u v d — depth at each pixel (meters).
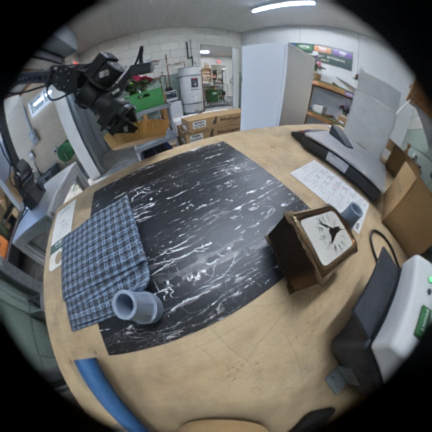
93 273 0.148
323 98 1.576
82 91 0.122
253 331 0.118
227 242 0.191
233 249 0.184
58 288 0.125
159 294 0.147
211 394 0.065
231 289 0.151
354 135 0.378
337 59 0.774
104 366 0.067
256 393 0.061
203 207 0.231
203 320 0.129
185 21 0.987
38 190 0.266
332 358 0.069
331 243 0.118
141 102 0.928
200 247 0.188
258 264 0.169
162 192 0.258
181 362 0.095
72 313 0.103
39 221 0.216
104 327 0.108
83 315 0.107
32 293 0.191
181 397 0.059
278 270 0.161
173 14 0.650
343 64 0.761
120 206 0.227
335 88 1.051
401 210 0.126
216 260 0.175
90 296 0.127
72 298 0.117
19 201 0.673
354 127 0.357
